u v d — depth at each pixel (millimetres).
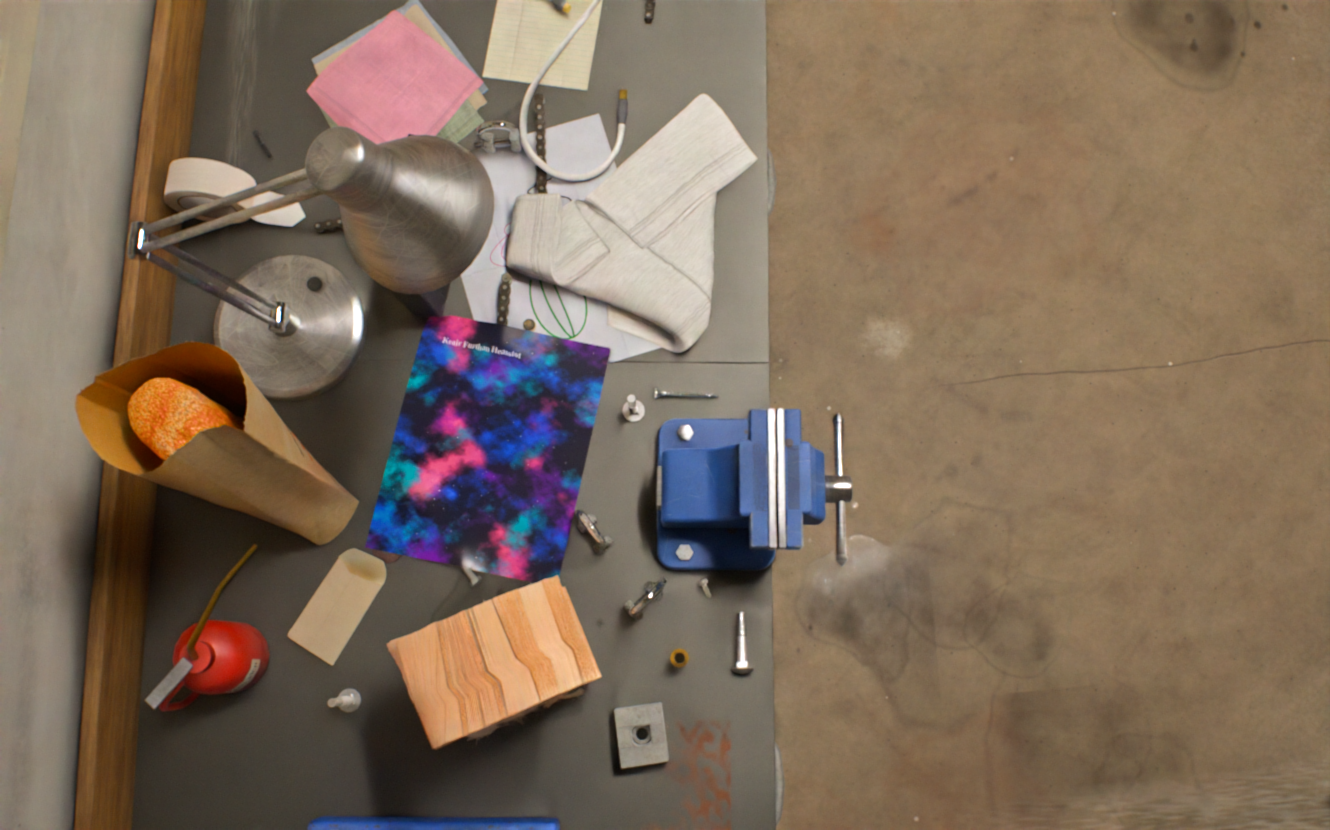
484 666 978
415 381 1239
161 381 942
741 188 1288
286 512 1101
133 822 1149
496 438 1228
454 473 1220
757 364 1248
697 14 1329
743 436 1218
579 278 1244
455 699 970
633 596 1198
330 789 1158
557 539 1207
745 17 1328
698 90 1310
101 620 1099
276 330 1201
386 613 1192
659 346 1250
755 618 1195
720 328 1256
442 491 1215
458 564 1194
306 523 1146
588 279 1241
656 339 1246
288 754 1164
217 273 1092
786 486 1096
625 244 1247
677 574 1203
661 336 1247
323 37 1319
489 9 1327
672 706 1177
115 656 1119
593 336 1251
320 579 1199
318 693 1176
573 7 1327
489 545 1205
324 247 1269
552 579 1025
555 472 1221
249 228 1273
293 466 1029
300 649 1184
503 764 1164
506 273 1253
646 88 1310
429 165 868
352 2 1328
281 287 1239
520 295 1259
